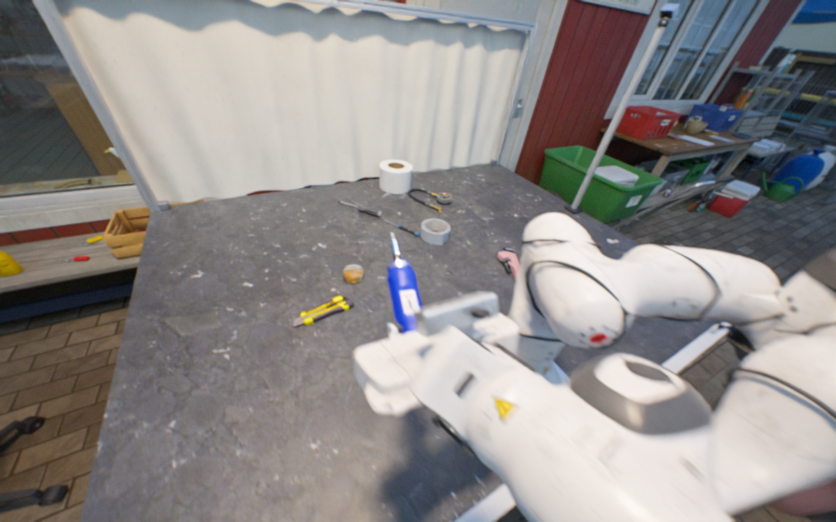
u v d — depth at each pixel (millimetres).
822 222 3733
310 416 594
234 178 1188
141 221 1648
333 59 1113
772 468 274
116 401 582
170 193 1128
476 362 240
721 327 452
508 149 2722
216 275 869
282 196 1260
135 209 1602
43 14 727
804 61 7515
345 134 1296
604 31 2425
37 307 1544
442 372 232
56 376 1434
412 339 344
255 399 609
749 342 437
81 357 1519
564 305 382
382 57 1184
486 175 1650
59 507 1080
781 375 290
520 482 194
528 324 515
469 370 238
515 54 1463
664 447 189
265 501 487
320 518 477
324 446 556
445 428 269
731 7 2958
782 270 2779
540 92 2497
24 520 1046
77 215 1568
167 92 947
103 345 1579
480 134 1664
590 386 224
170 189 1118
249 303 800
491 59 1429
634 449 182
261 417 584
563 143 3020
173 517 461
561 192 2784
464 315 296
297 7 978
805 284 381
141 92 922
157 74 913
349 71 1169
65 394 1377
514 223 1267
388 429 589
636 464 172
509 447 209
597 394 218
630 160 3819
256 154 1185
